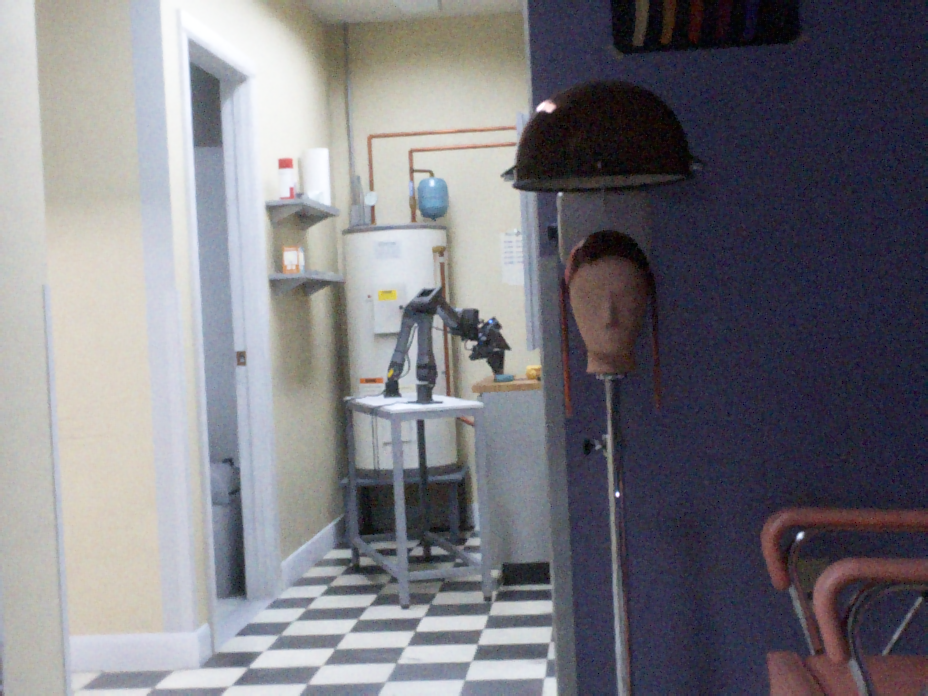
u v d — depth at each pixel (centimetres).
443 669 457.8
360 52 769.7
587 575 345.7
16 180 348.2
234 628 533.3
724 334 341.6
